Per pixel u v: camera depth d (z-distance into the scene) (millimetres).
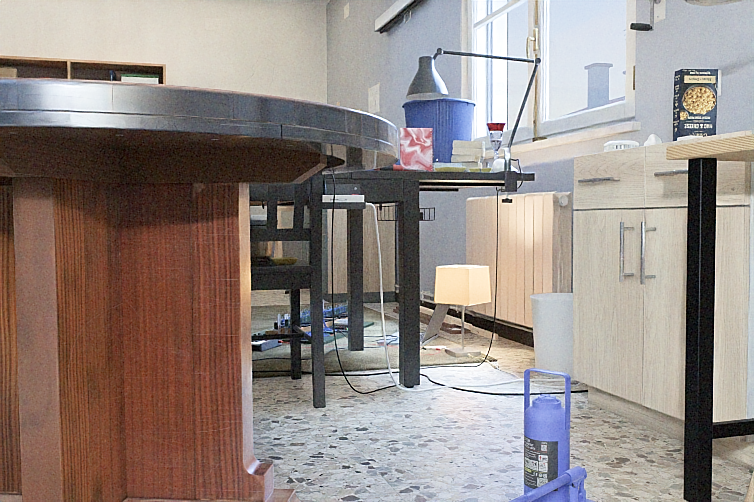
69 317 1166
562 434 1487
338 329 3817
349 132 1092
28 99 847
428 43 4705
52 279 1127
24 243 1129
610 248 2186
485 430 2110
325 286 5249
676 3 2497
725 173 1743
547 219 3093
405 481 1703
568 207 3108
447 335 3841
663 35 2563
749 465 1768
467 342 3619
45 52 6628
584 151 3043
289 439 2035
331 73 7204
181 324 1338
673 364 1931
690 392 1535
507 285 3453
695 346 1518
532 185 3462
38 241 1127
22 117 847
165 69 6621
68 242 1163
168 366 1345
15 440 1385
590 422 2186
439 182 2768
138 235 1339
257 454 1906
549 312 2780
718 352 1776
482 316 3892
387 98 5534
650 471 1760
